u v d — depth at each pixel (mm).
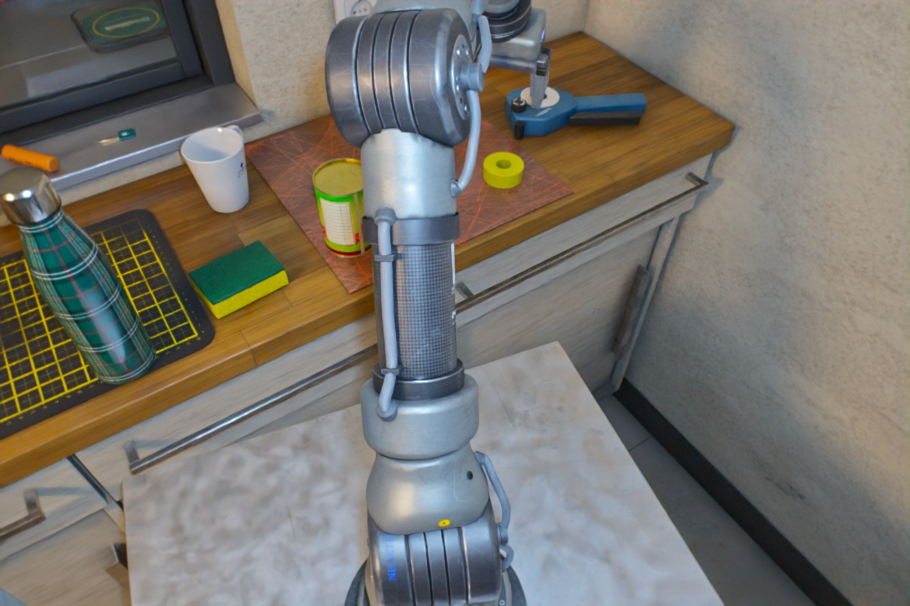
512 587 610
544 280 1108
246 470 735
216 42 1029
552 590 652
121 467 816
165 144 974
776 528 1486
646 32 1208
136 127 999
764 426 1381
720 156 1185
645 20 1198
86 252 626
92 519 919
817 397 1227
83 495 810
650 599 647
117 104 1032
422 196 369
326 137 1064
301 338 826
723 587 1497
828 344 1155
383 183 369
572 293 1294
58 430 709
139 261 876
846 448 1218
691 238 1333
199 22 995
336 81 351
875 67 895
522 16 656
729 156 1168
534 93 770
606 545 682
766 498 1472
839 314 1111
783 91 1027
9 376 752
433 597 428
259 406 827
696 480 1666
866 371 1112
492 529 431
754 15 1014
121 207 952
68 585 986
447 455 411
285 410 933
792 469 1363
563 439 764
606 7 1265
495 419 781
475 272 977
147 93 1053
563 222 996
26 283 848
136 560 668
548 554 676
